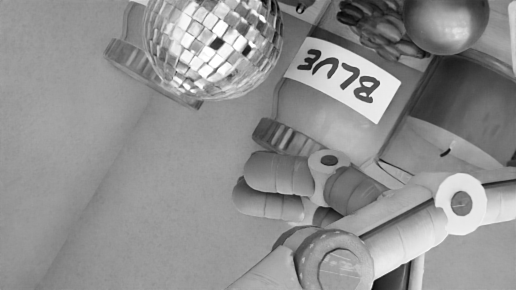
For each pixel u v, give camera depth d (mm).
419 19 386
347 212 254
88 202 715
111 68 659
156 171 698
